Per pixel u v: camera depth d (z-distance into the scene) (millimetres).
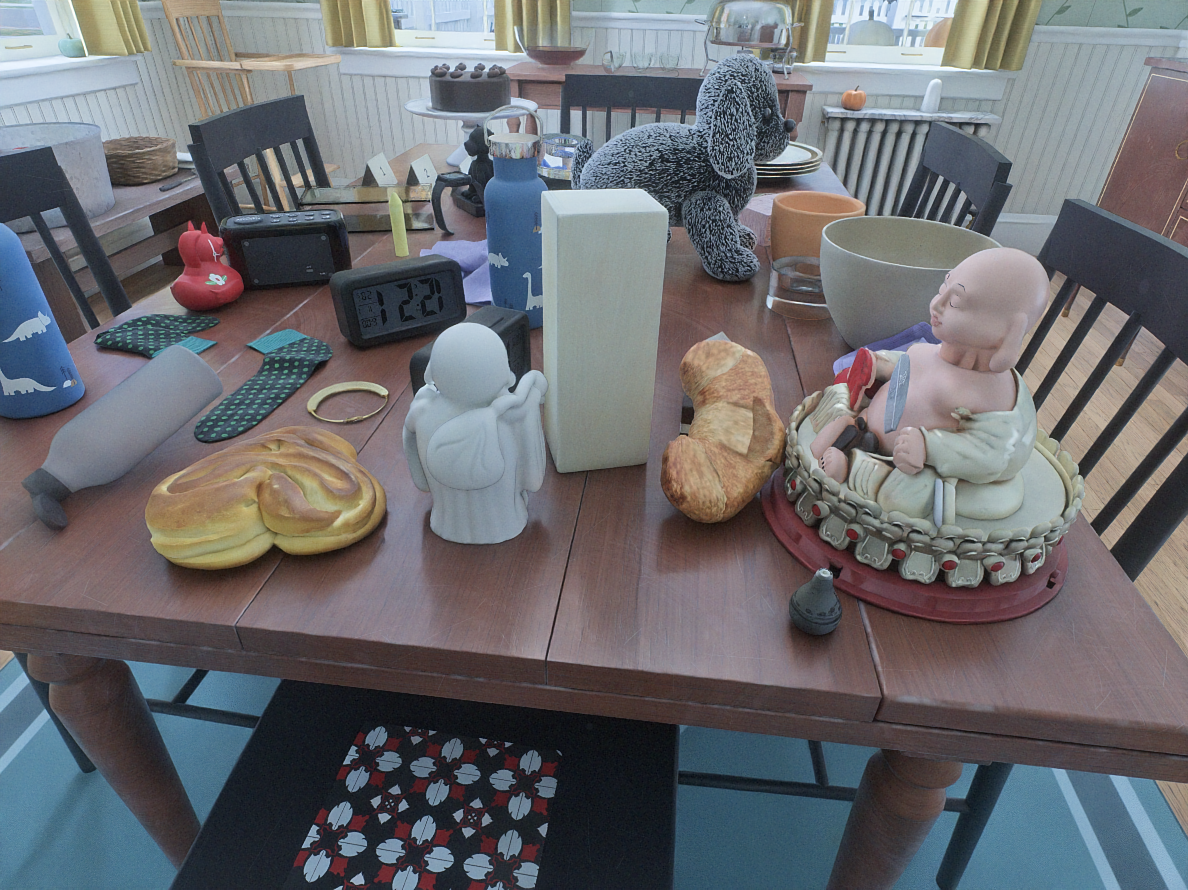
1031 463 504
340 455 525
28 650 637
